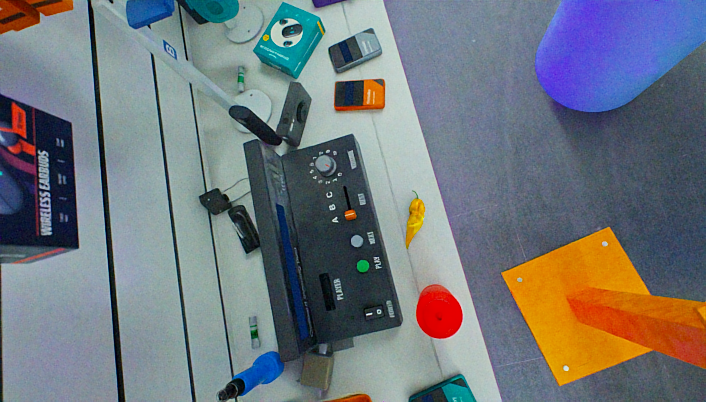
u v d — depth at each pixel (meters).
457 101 1.558
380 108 0.633
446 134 1.542
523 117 1.492
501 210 1.443
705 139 1.347
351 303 0.536
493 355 1.356
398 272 0.582
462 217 1.468
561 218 1.395
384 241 0.595
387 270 0.535
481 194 1.469
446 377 0.541
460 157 1.513
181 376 0.476
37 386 0.311
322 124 0.655
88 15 0.487
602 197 1.380
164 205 0.534
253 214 0.649
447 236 0.577
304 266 0.560
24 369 0.305
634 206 1.353
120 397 0.390
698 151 1.345
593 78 1.238
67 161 0.228
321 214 0.570
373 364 0.564
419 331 0.560
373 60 0.658
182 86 0.673
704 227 1.298
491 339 1.367
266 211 0.497
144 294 0.452
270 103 0.677
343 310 0.536
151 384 0.426
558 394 1.293
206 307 0.566
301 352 0.467
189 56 0.730
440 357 0.547
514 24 1.570
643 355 1.265
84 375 0.352
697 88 1.384
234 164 0.675
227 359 0.582
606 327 1.095
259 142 0.523
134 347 0.417
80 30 0.466
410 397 0.537
